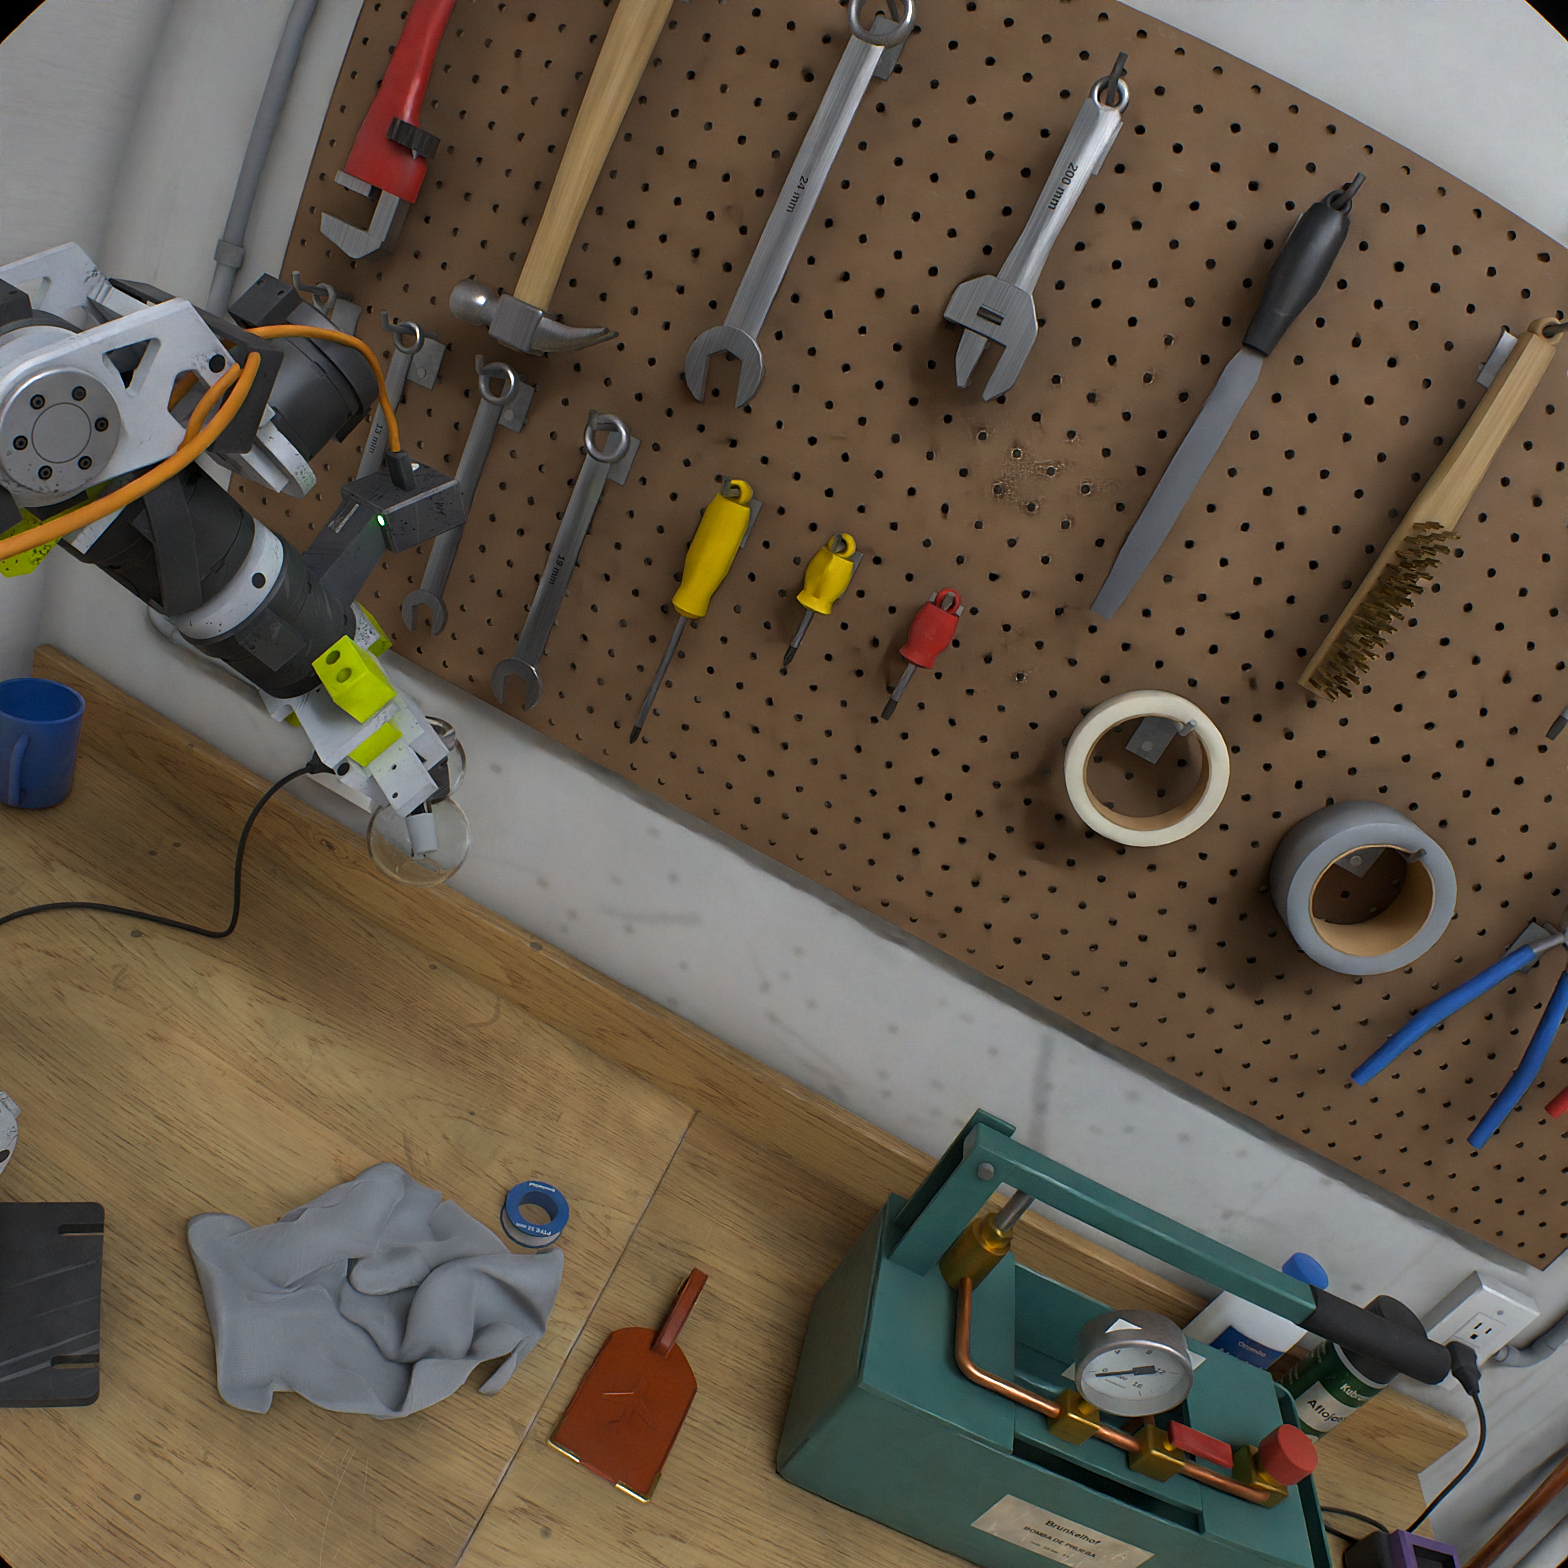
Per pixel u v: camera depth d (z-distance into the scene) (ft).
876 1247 2.052
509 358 2.172
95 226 2.326
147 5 2.029
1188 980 2.274
